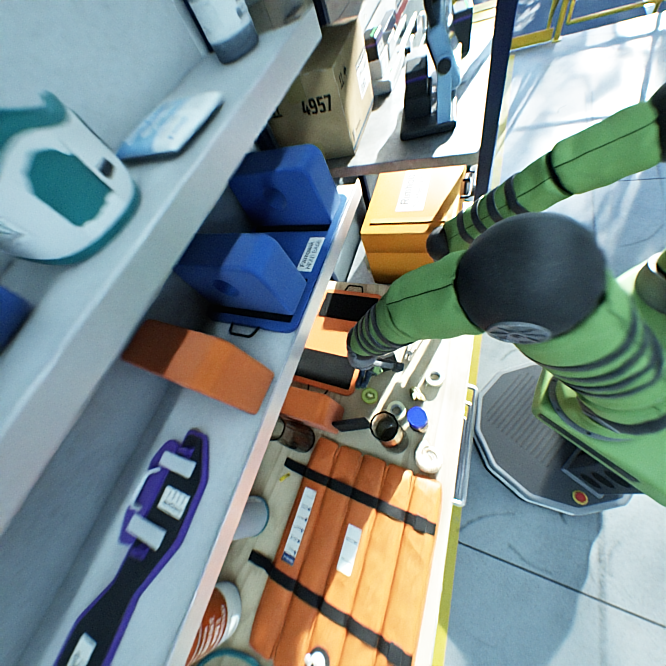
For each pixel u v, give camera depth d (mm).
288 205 665
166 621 413
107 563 482
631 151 362
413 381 903
